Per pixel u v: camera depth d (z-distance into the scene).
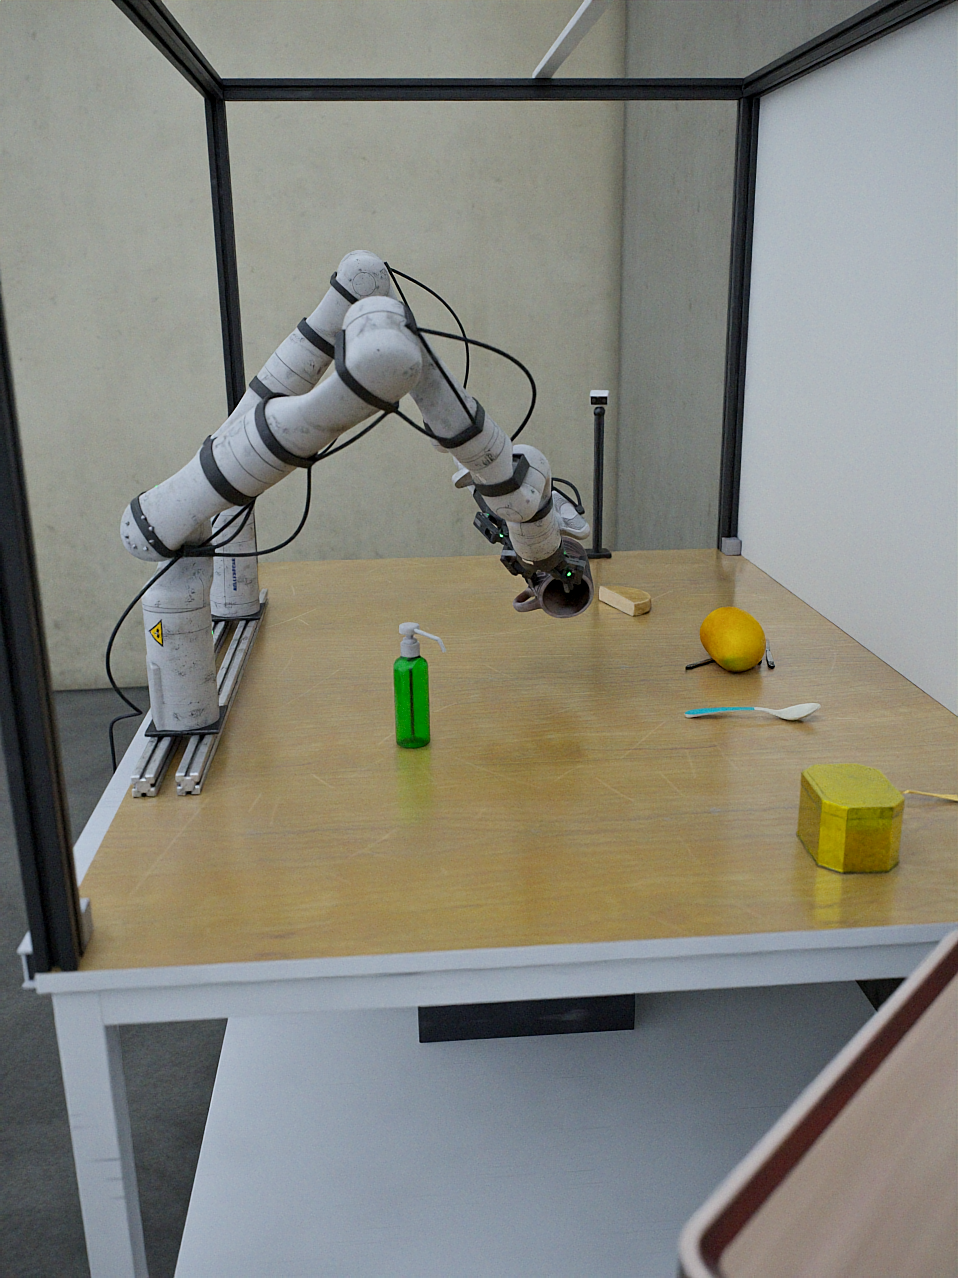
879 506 1.996
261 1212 1.541
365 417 1.400
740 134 2.554
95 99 3.725
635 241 3.833
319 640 2.165
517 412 4.163
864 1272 0.716
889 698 1.825
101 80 3.711
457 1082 1.786
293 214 3.889
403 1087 1.777
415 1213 1.535
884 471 1.971
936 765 1.572
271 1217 1.532
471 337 4.069
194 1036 2.293
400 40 3.773
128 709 4.080
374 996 1.170
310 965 1.142
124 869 1.321
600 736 1.689
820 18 2.296
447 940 1.169
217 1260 1.466
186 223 3.861
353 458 4.146
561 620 2.271
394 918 1.211
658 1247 1.476
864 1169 0.798
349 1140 1.668
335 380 1.351
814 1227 0.749
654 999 1.986
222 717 1.681
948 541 1.754
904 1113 0.850
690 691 1.869
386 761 1.610
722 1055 1.840
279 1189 1.579
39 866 1.098
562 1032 1.895
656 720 1.747
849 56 2.052
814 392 2.279
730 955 1.190
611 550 4.350
